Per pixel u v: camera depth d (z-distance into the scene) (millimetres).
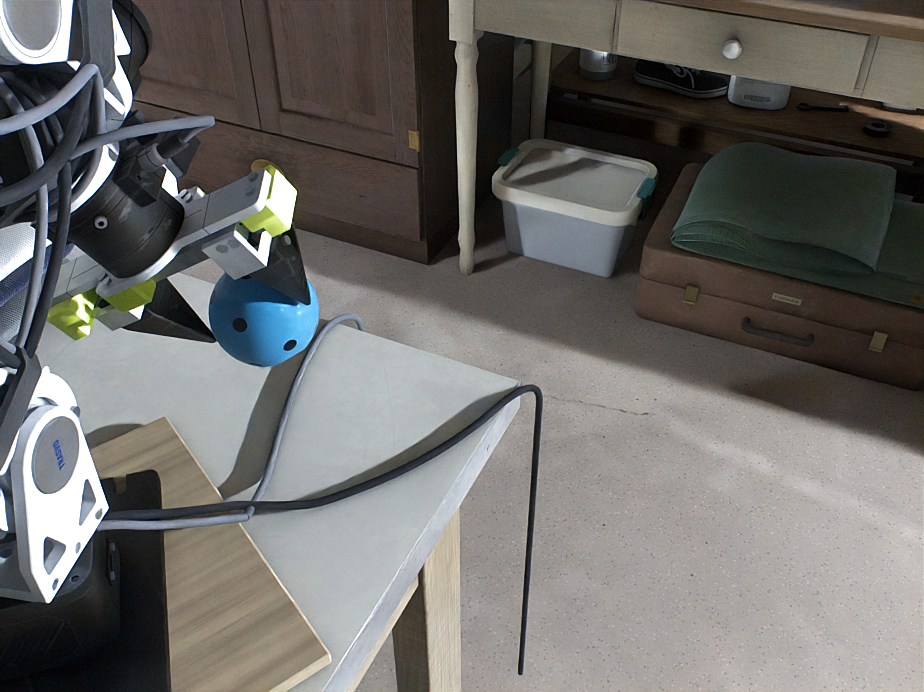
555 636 1470
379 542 558
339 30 1959
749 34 1584
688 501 1689
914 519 1656
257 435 629
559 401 1899
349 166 2173
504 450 1790
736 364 1990
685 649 1452
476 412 647
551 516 1662
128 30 472
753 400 1901
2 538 419
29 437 406
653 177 2190
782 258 1926
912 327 1835
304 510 578
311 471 603
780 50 1577
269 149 2257
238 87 2182
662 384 1940
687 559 1587
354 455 615
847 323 1892
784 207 1969
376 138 2087
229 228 474
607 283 2225
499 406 644
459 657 878
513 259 2305
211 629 500
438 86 2055
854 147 2328
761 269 1925
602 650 1450
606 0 1680
